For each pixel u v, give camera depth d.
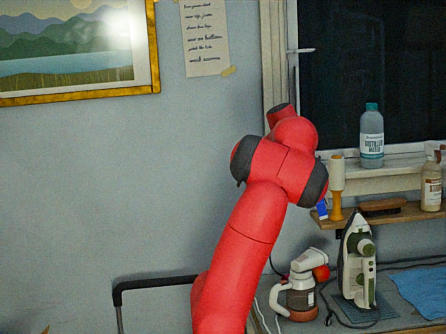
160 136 2.377
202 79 2.344
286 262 2.554
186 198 2.445
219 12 2.292
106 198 2.410
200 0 2.275
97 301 2.504
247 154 1.571
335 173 2.356
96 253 2.457
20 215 2.388
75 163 2.365
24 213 2.388
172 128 2.375
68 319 2.509
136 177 2.404
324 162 2.547
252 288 1.545
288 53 2.432
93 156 2.367
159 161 2.399
